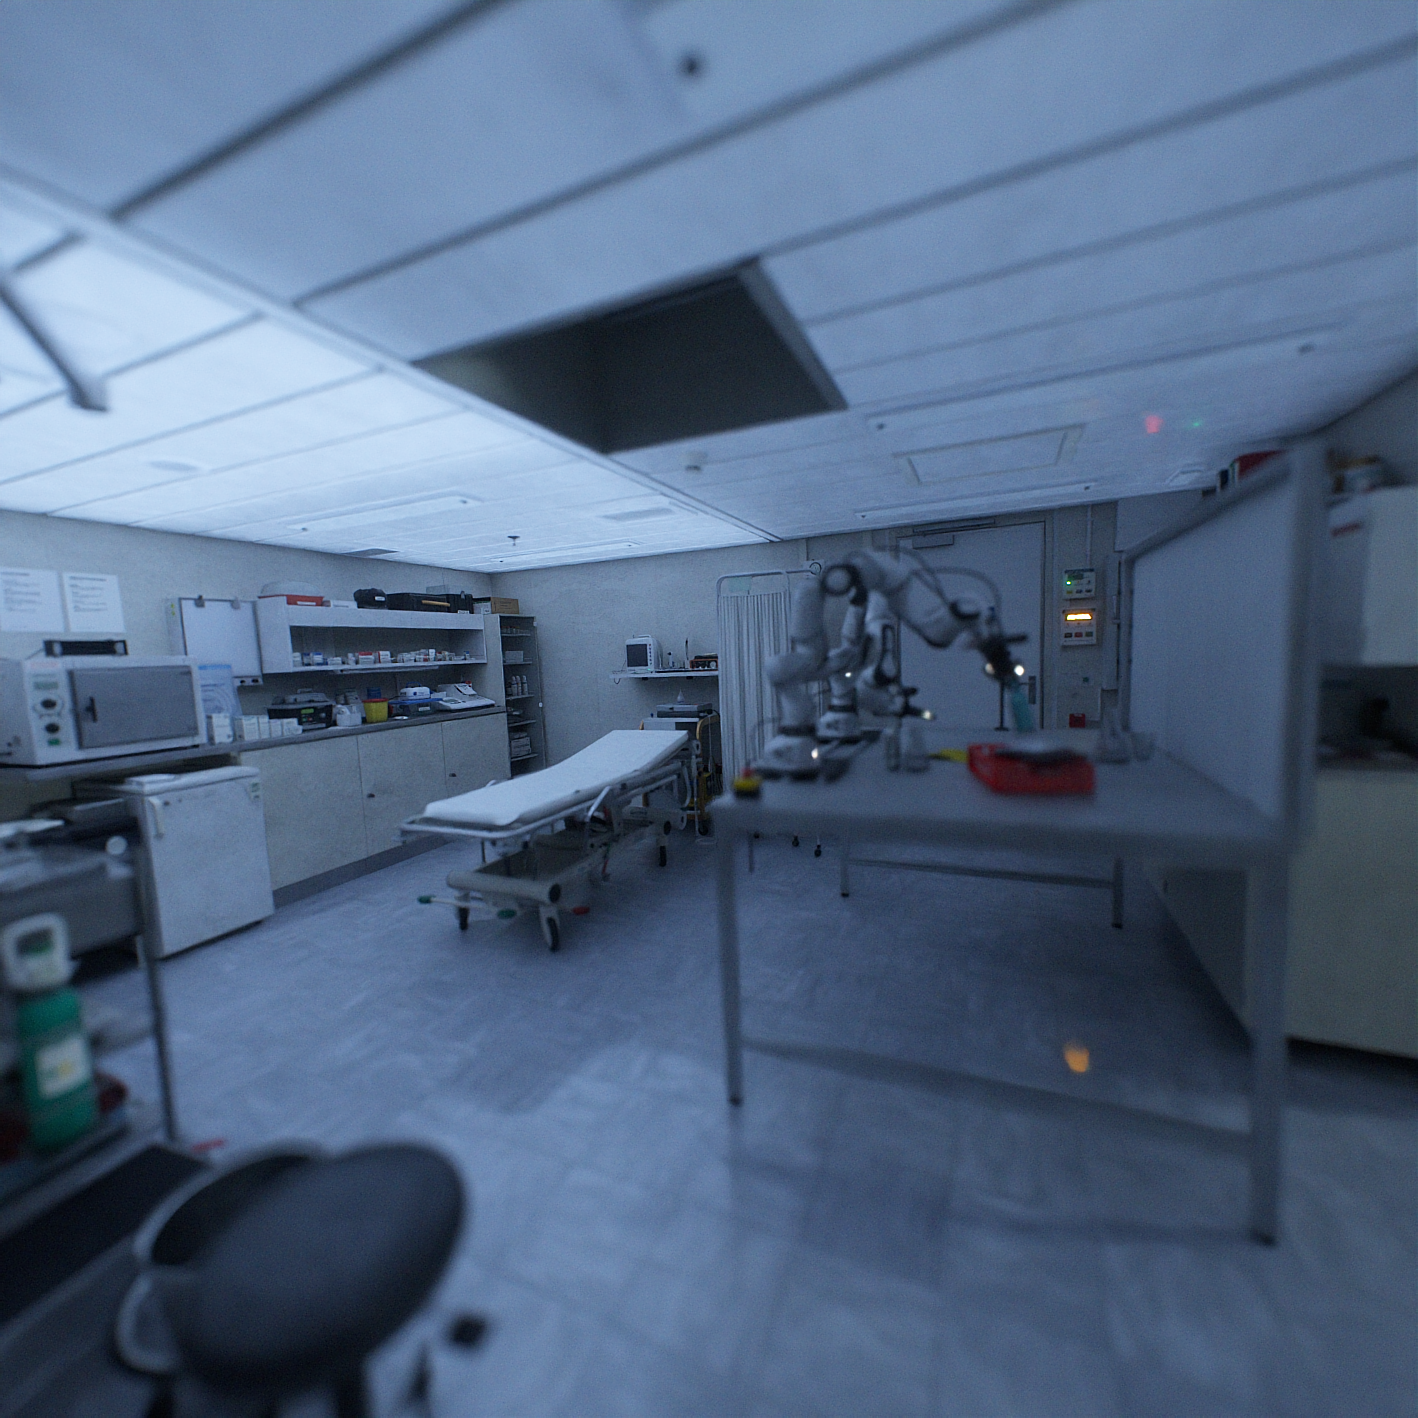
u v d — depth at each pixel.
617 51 0.842
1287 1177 1.567
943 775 2.050
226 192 1.062
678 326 2.302
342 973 2.795
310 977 2.773
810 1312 1.292
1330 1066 1.951
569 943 2.983
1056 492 3.411
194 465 2.419
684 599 5.040
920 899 3.316
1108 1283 1.328
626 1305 1.322
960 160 1.057
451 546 4.336
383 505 3.117
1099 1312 1.273
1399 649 1.764
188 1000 2.631
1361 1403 1.117
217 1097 2.025
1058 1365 1.185
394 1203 0.934
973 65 0.887
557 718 5.660
